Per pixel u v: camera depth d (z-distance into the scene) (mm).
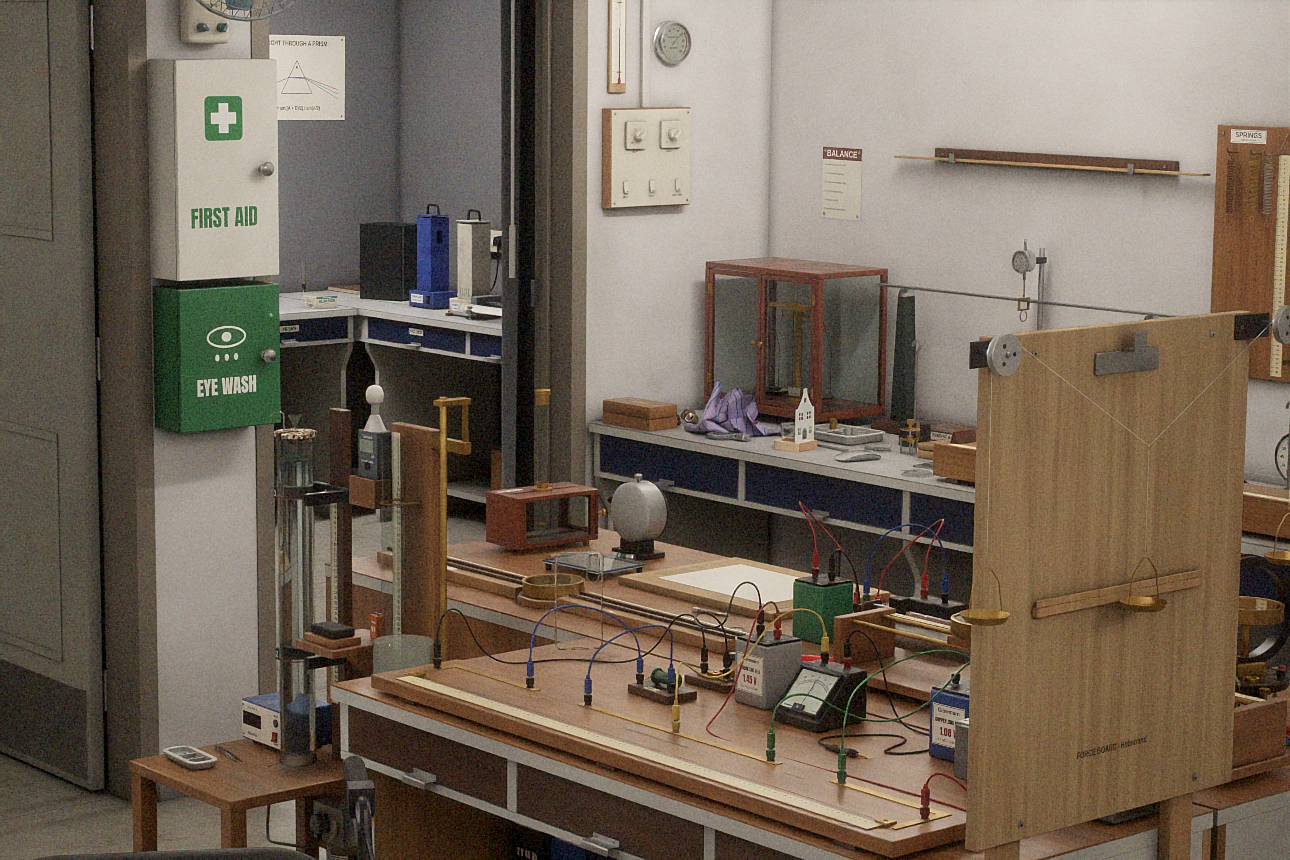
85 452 6468
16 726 6853
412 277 10289
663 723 4019
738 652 4254
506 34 7404
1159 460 3480
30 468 6678
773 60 7515
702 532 7515
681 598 5020
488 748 4059
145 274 6330
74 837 6242
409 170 10796
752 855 3659
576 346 7190
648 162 7231
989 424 3264
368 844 3351
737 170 7491
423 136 10705
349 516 5030
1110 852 3574
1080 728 3441
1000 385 3268
